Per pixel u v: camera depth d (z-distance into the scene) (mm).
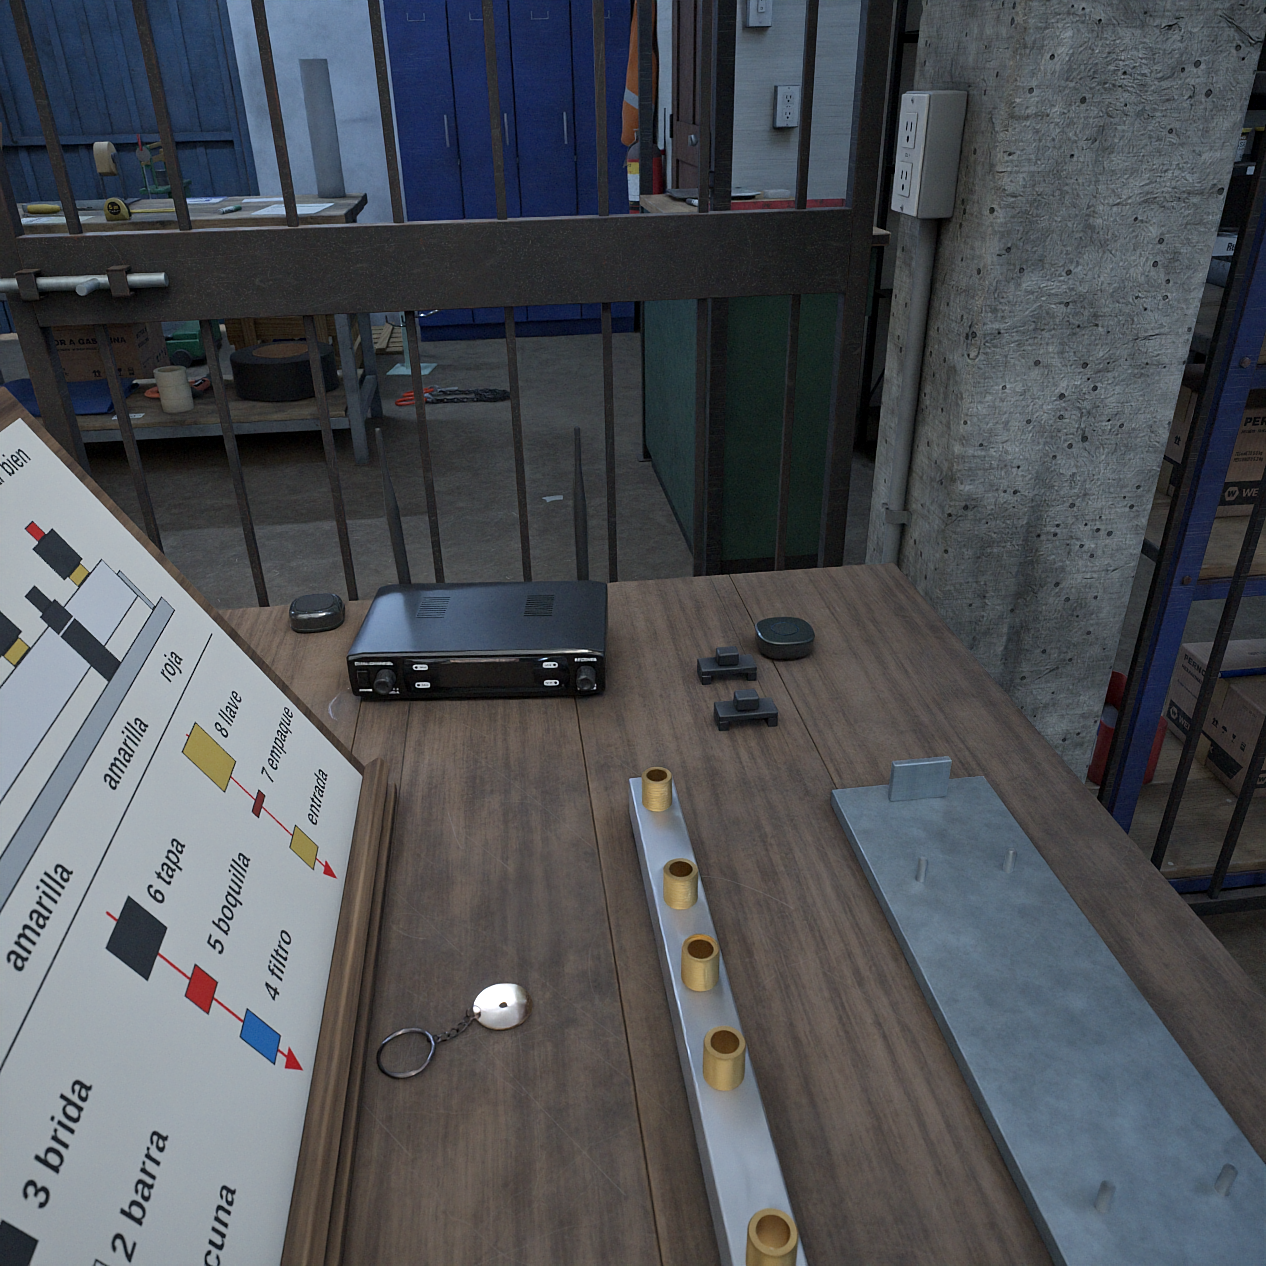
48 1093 362
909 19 3238
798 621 912
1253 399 1422
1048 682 1289
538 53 4928
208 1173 406
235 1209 409
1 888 390
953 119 1046
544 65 4955
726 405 2563
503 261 1250
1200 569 1321
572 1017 556
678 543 3073
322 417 1325
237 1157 424
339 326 3519
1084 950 576
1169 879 1593
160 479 3663
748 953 594
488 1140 492
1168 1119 482
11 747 432
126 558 587
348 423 3681
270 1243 415
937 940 584
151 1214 373
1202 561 1315
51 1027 377
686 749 776
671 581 1035
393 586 929
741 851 672
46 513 541
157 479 3663
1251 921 1672
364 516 3313
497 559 2995
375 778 693
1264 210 1120
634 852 674
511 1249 446
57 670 484
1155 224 1034
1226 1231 435
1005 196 1003
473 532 3178
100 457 3895
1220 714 1759
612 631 944
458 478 3614
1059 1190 453
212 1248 389
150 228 3262
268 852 558
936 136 1051
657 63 4546
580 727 805
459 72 4925
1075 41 945
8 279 1180
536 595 907
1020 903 609
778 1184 438
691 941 535
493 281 1260
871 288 2474
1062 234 1027
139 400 3848
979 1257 439
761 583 1027
